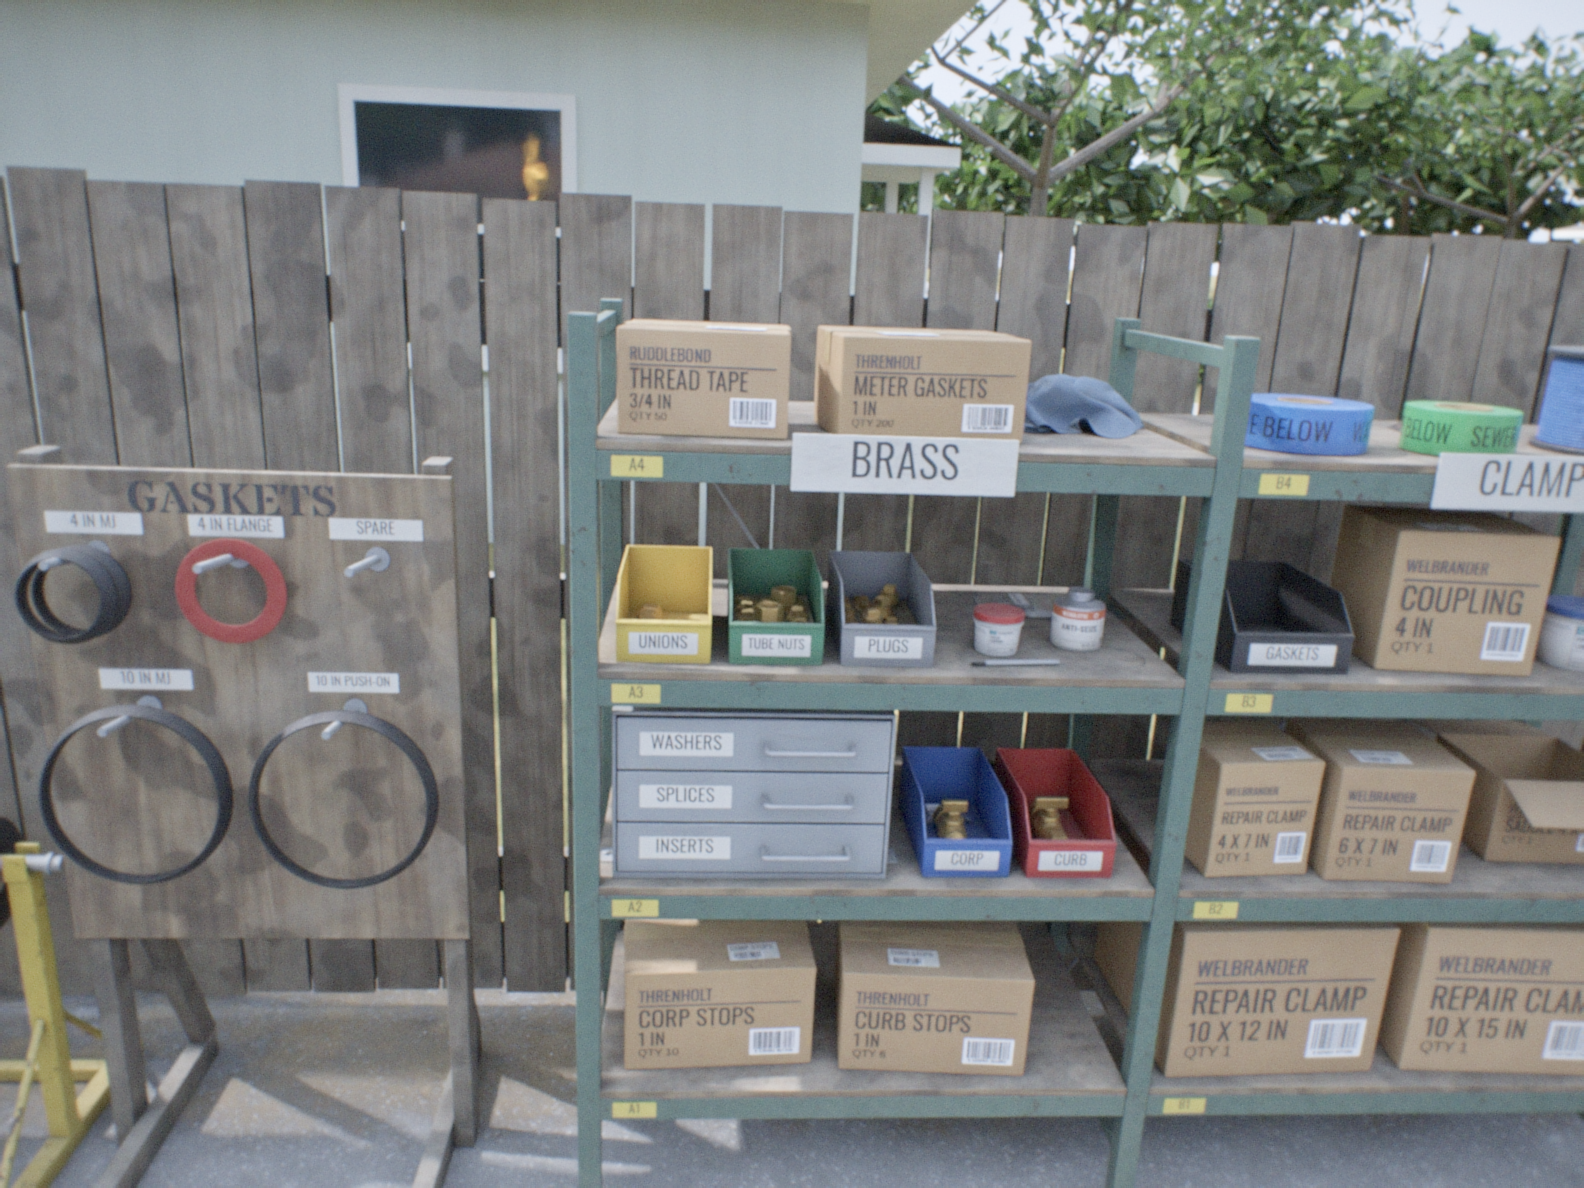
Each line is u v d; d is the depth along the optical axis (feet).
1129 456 5.889
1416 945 7.082
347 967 8.847
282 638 6.553
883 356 5.865
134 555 6.375
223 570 6.426
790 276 7.615
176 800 6.788
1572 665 6.643
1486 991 7.068
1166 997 7.053
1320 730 7.100
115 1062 7.306
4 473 7.681
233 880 6.951
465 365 7.656
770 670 6.140
